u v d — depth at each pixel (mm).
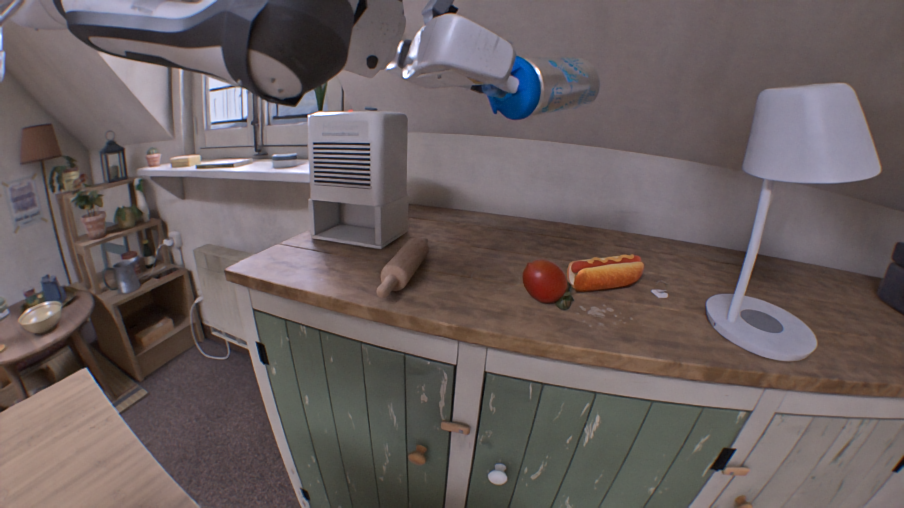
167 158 1414
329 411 635
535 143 905
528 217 976
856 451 313
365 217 783
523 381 471
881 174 518
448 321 459
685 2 470
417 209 1009
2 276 1255
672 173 806
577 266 528
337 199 680
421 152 1015
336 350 568
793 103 286
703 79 584
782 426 356
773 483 382
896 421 275
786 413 353
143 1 169
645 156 818
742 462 393
